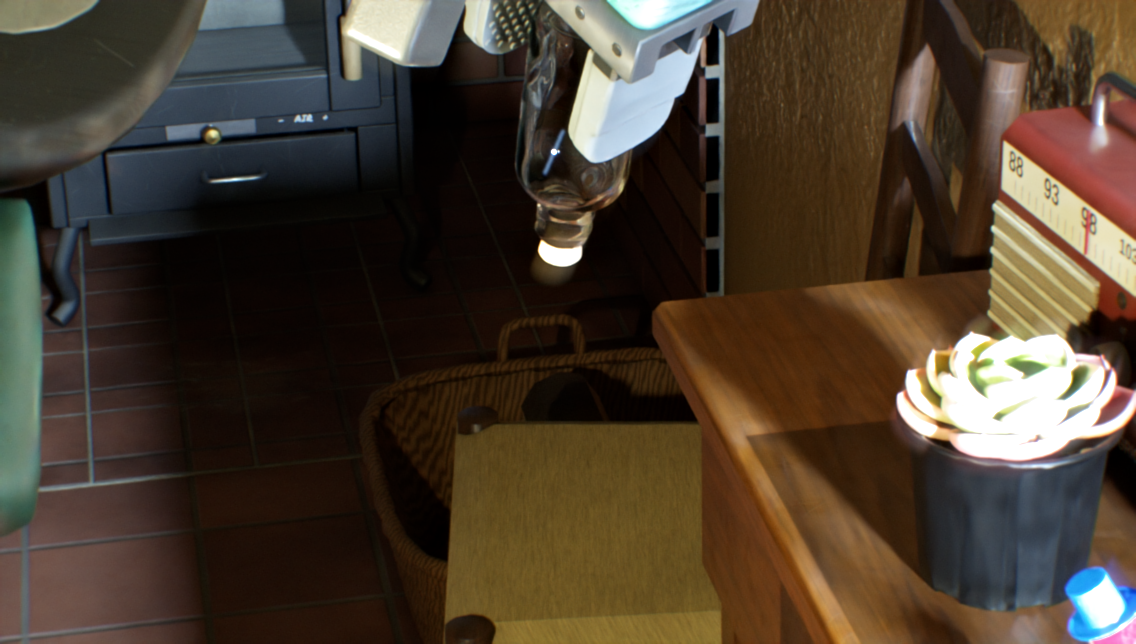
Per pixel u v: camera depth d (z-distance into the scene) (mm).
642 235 3609
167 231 3488
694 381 1549
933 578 1310
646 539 2118
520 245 3820
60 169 373
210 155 3517
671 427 2299
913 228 2455
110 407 3362
